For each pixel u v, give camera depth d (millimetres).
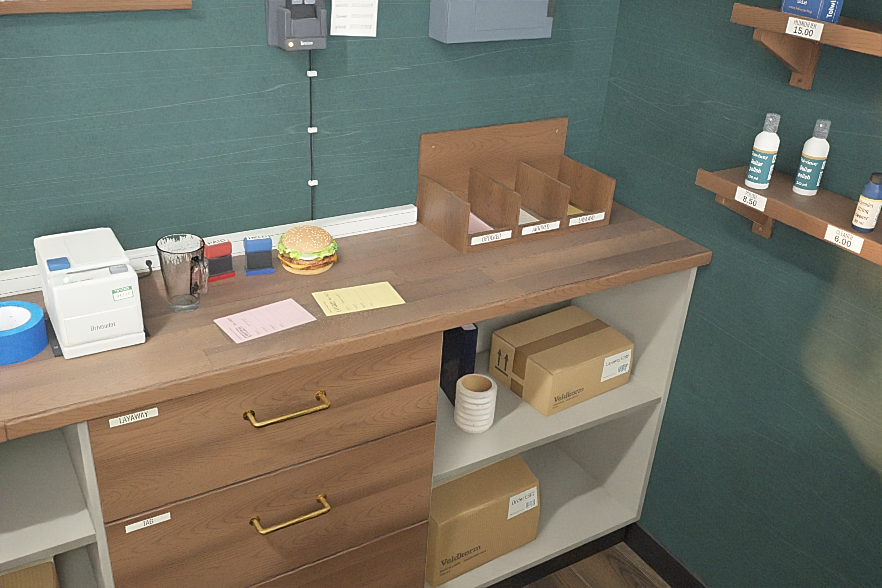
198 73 1477
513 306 1557
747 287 1752
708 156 1773
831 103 1507
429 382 1546
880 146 1445
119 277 1266
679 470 2040
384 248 1718
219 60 1487
